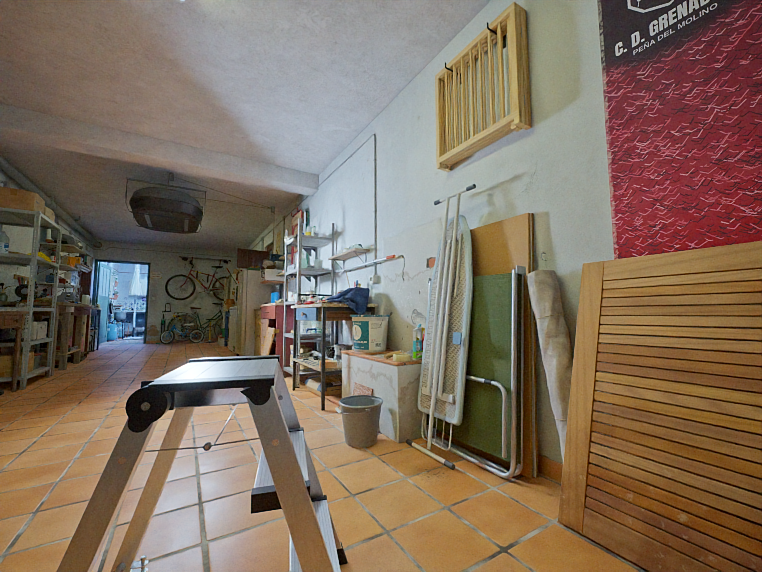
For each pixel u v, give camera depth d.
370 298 2.918
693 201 1.073
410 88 2.516
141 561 0.835
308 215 4.412
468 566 0.941
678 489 0.912
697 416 0.926
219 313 9.036
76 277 6.579
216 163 3.587
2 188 3.262
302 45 2.181
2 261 3.691
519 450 1.419
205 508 1.228
